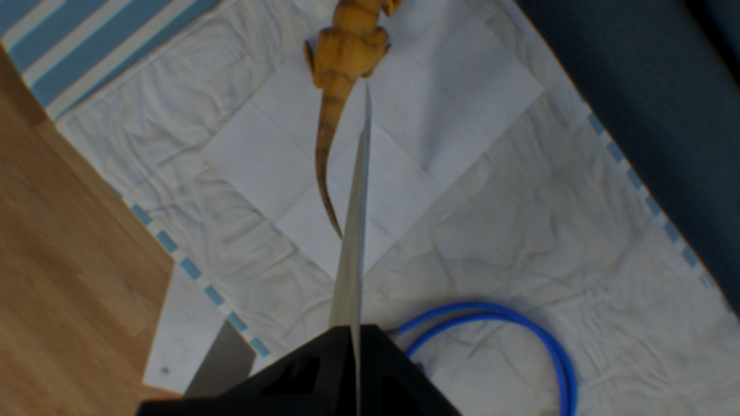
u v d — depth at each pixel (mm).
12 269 1302
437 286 435
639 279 446
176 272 1316
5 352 1329
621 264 443
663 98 531
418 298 436
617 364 456
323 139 333
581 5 514
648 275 446
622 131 560
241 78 403
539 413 457
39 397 1351
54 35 391
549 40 556
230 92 404
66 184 1282
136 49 396
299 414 78
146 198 410
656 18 520
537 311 444
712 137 540
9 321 1319
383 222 424
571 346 451
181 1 394
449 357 445
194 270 423
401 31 405
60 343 1335
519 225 433
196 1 394
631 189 434
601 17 516
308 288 429
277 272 425
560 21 530
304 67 404
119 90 397
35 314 1321
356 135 413
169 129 405
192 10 395
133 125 402
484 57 411
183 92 401
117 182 407
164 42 395
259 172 413
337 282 304
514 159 425
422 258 431
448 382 448
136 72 396
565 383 449
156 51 395
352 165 416
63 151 1271
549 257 438
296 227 420
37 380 1344
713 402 466
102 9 391
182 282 1321
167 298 1324
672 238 444
